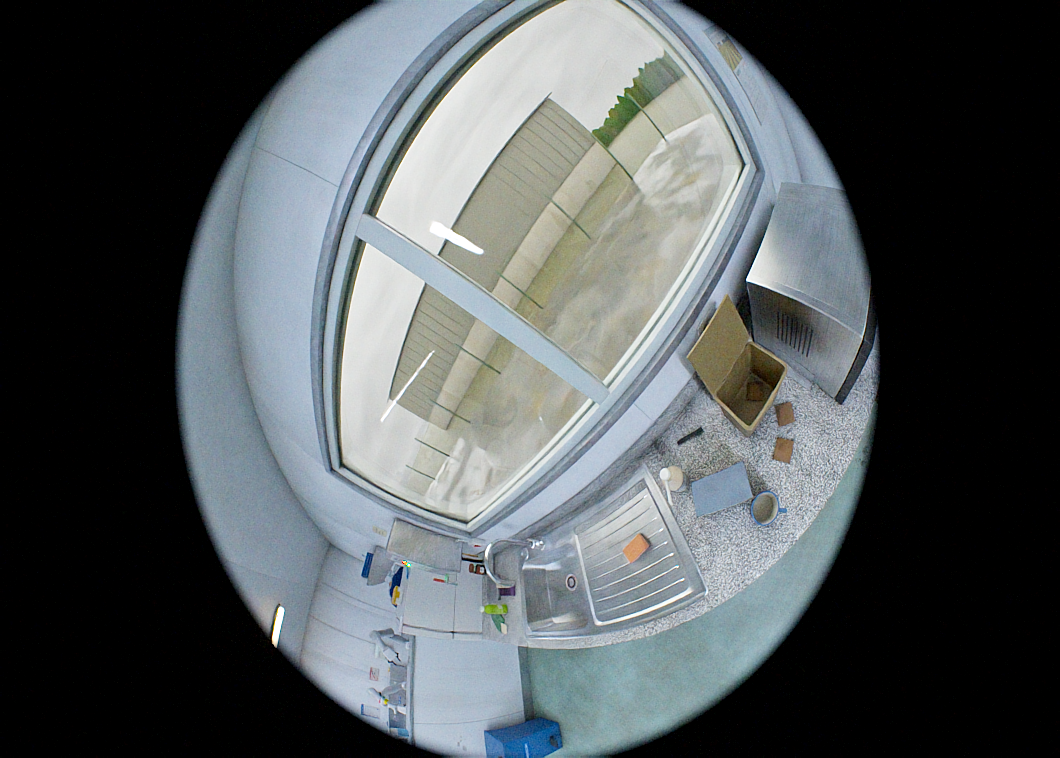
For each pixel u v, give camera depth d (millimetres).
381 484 753
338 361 437
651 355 503
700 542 315
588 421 584
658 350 496
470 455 5555
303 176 153
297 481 684
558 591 717
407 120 194
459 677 507
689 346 483
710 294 406
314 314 311
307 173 155
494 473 3650
